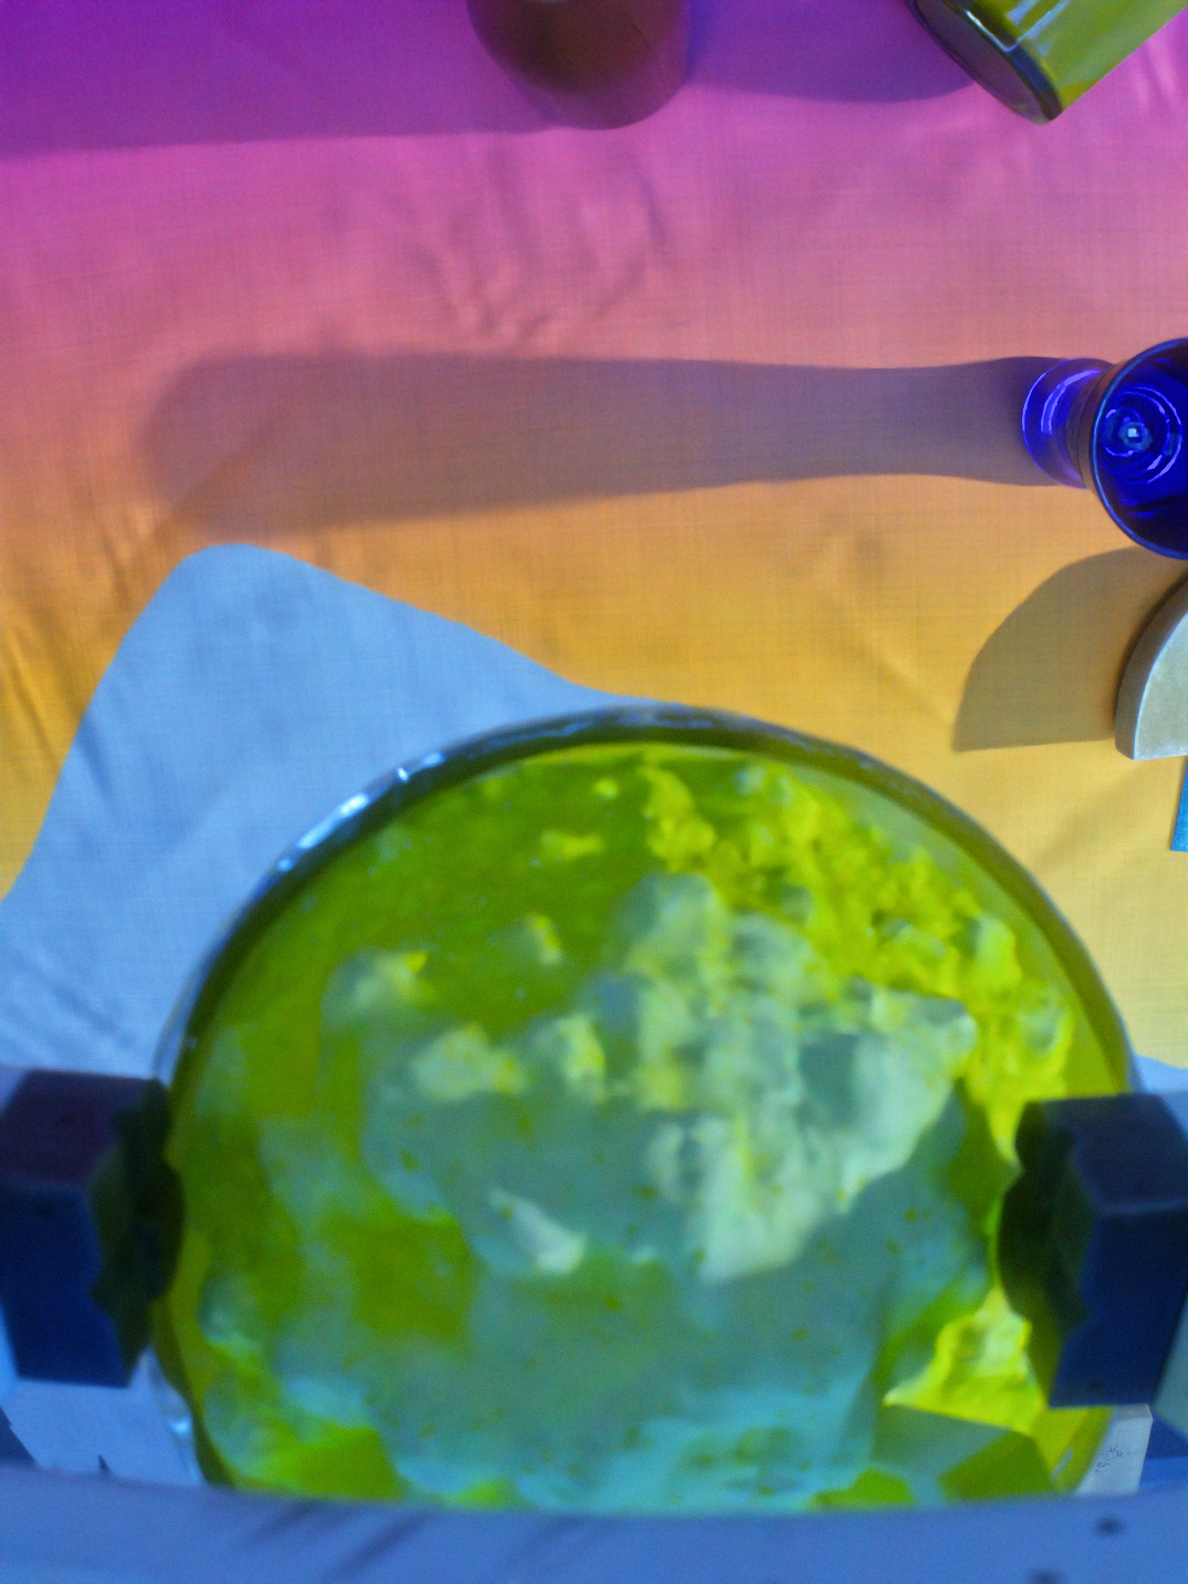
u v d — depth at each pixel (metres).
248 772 0.532
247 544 0.503
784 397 0.465
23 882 0.560
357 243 0.465
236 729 0.527
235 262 0.471
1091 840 0.501
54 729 0.536
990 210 0.437
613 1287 0.081
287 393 0.484
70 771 0.541
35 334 0.487
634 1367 0.079
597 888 0.101
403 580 0.501
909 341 0.454
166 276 0.475
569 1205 0.078
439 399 0.479
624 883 0.101
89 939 0.565
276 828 0.538
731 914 0.097
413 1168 0.082
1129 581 0.470
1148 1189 0.081
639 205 0.450
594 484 0.482
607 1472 0.076
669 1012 0.089
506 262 0.461
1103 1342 0.083
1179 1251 0.081
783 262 0.451
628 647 0.499
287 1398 0.088
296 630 0.512
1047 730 0.490
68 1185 0.080
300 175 0.459
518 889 0.103
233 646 0.516
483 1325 0.082
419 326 0.472
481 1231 0.078
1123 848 0.501
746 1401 0.078
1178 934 0.509
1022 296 0.444
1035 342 0.449
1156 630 0.455
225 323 0.478
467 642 0.506
